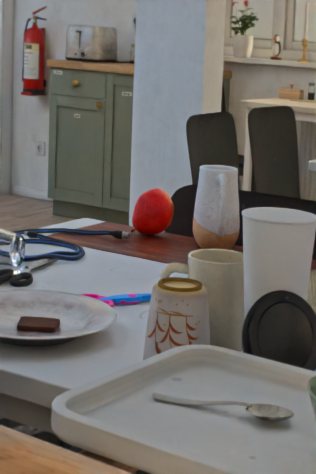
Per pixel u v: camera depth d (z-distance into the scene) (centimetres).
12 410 121.5
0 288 150.2
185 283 118.7
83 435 85.9
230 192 180.0
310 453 86.2
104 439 84.6
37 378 113.9
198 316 115.1
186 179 407.8
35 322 129.9
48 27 722.8
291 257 115.6
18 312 136.1
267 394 99.6
